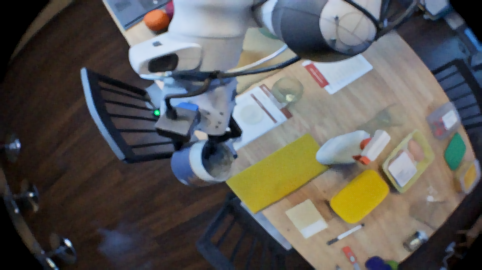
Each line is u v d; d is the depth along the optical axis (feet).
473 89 2.006
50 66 4.827
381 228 2.066
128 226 4.421
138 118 2.536
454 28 5.010
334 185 2.116
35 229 4.303
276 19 0.537
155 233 4.416
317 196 2.106
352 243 2.052
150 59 0.659
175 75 0.835
